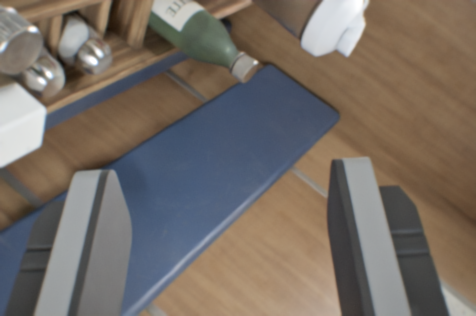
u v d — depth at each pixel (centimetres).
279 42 170.8
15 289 8.7
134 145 132.6
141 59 59.5
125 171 119.6
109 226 9.8
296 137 149.7
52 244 9.3
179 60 159.1
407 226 9.1
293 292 118.5
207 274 113.9
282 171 138.6
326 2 61.8
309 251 128.4
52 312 8.0
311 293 120.0
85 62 48.6
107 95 137.2
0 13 26.2
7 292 91.8
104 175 9.9
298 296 118.2
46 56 45.4
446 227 152.7
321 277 124.2
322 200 142.5
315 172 149.5
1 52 25.7
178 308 106.1
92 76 54.7
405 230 9.1
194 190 122.8
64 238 8.9
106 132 132.4
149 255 106.7
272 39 171.8
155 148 127.7
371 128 165.9
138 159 123.4
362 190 9.2
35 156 119.7
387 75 155.3
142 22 57.7
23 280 8.9
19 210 108.9
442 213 156.5
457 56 142.0
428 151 158.6
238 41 179.6
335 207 9.9
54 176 117.7
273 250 124.8
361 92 162.4
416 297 8.2
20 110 39.5
